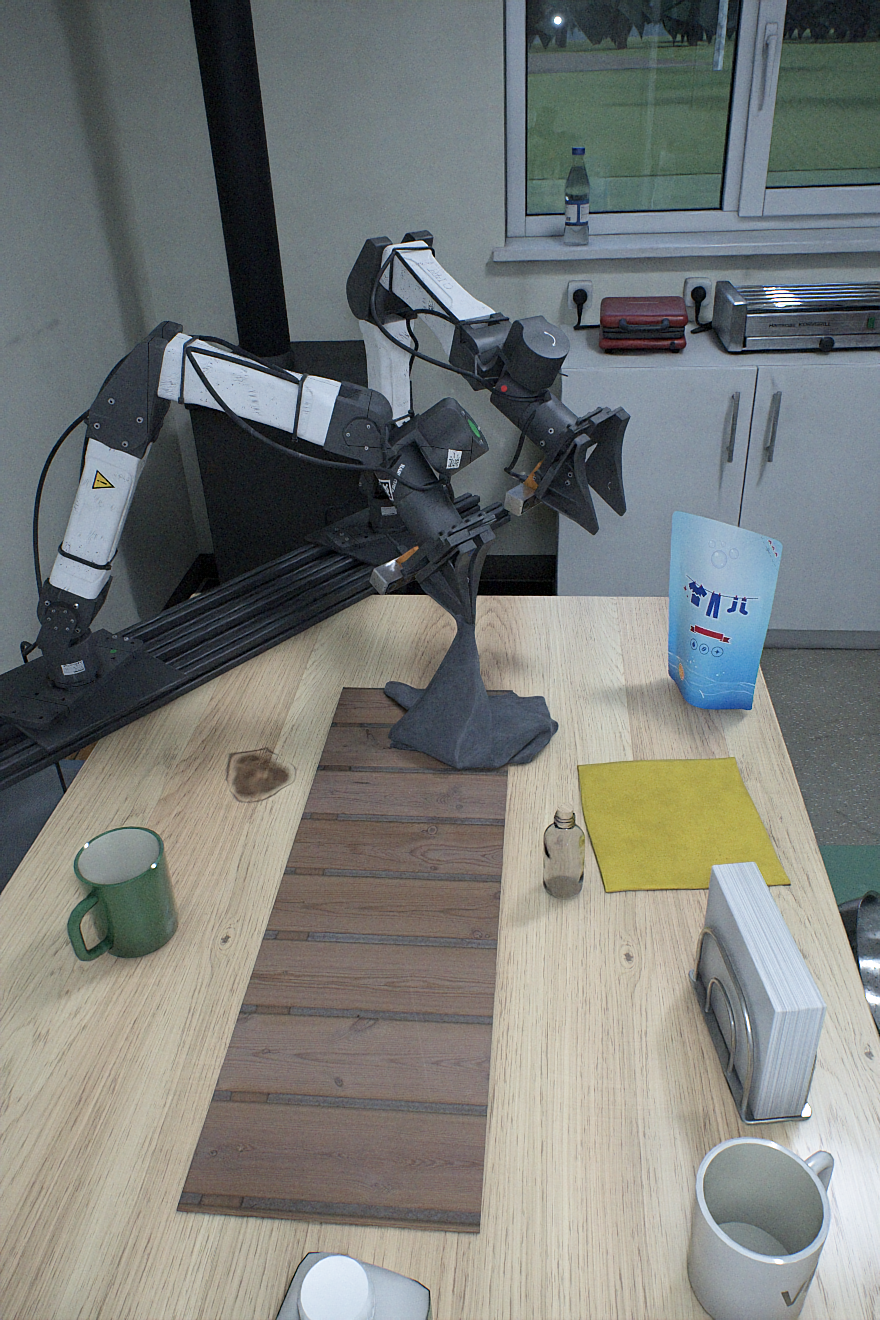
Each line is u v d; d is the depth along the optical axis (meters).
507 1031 0.852
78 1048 0.856
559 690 1.286
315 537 1.625
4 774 1.151
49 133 2.231
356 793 1.124
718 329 2.522
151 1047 0.854
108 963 0.934
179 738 1.233
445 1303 0.672
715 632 1.186
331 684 1.321
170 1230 0.721
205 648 1.403
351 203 2.643
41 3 2.188
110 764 1.194
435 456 1.084
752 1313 0.628
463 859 1.027
